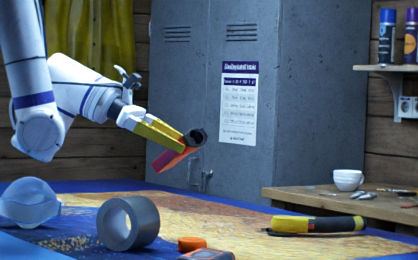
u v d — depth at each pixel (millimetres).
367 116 3484
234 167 3390
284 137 3244
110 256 1969
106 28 4397
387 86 3402
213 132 3490
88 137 4464
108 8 4394
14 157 4247
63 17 4256
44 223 2376
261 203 3268
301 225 2309
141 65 4610
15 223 2358
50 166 4356
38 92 1958
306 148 3308
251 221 2550
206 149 3526
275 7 3207
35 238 2152
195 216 2604
